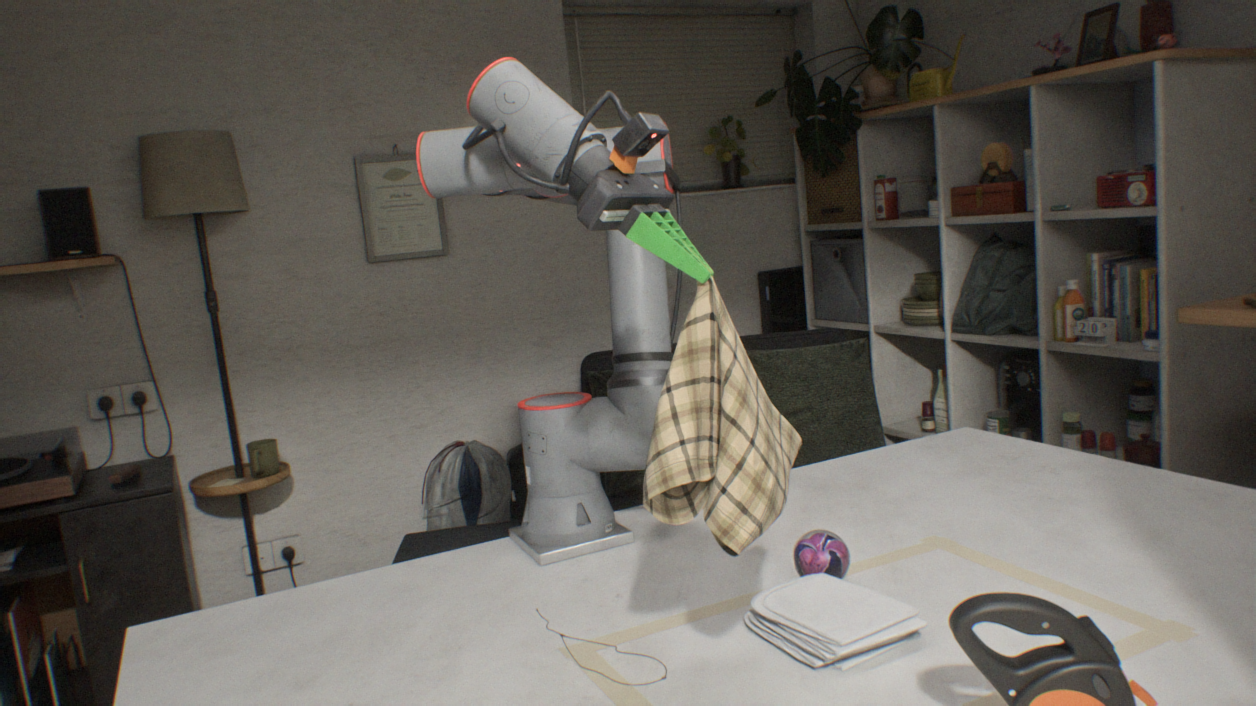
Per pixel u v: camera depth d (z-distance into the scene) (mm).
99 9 2567
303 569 2936
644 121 931
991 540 1335
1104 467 1610
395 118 2938
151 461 2661
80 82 2563
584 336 3282
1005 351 3019
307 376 2891
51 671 2320
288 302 2849
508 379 3175
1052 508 1438
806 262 3523
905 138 3221
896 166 3215
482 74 995
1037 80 2458
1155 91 2186
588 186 943
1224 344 2358
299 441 2898
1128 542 1278
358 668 1128
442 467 2826
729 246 3505
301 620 1289
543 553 1408
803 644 1037
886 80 3121
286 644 1216
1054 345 2562
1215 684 911
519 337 3179
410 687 1067
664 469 917
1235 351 2381
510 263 3142
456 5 2989
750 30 3586
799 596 1131
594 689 1023
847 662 1017
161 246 2685
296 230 2840
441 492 2822
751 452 912
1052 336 2597
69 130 2562
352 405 2958
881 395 3274
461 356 3097
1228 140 2296
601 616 1209
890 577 1242
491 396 3154
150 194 2470
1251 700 877
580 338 3276
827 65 3625
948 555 1296
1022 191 2649
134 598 2348
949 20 3256
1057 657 810
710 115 3543
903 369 3307
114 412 2645
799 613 1083
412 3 2930
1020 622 806
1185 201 2245
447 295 3059
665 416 934
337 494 2962
